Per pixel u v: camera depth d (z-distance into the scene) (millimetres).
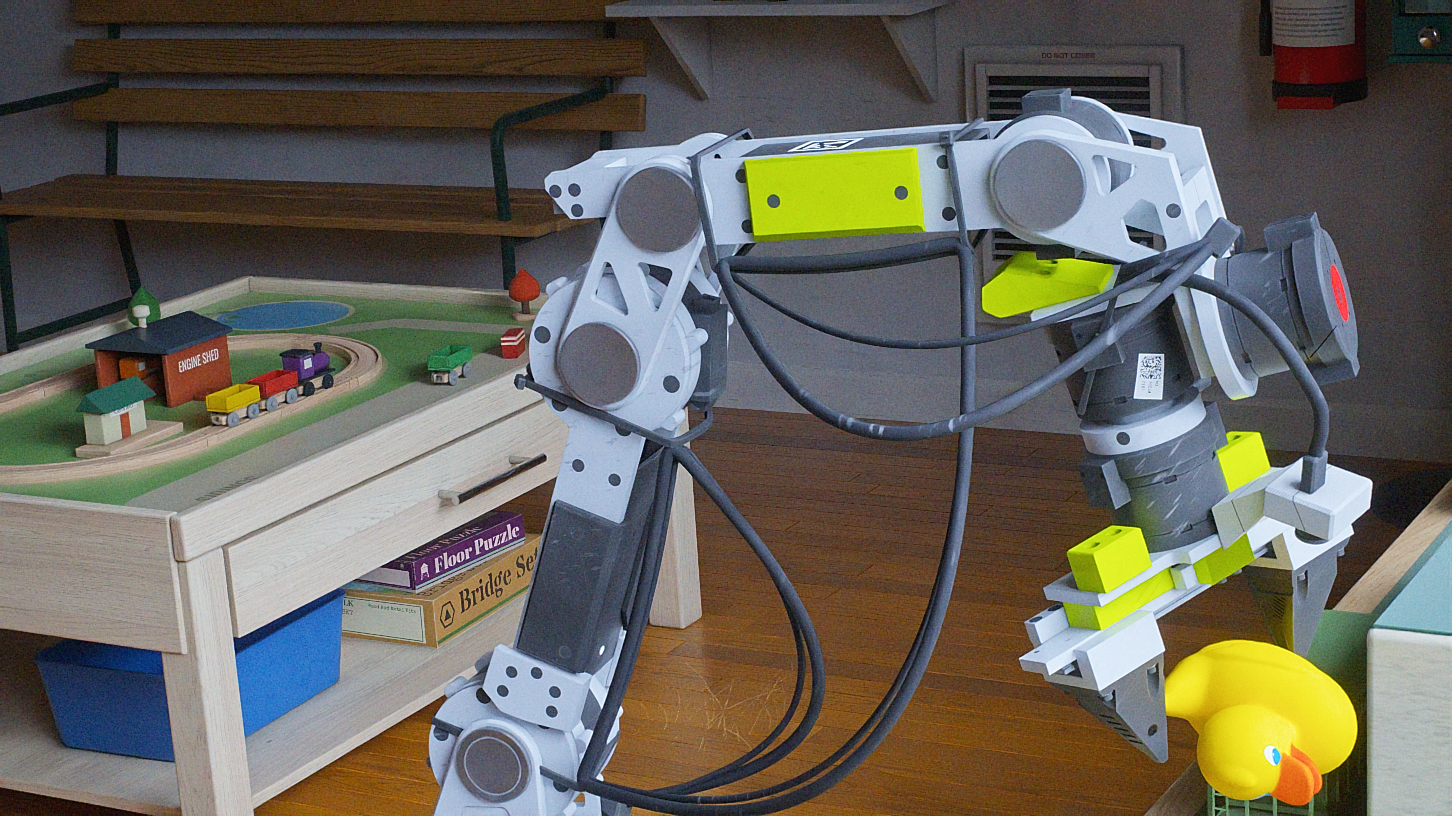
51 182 5488
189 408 3410
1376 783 1436
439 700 3621
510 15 5013
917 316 4836
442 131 5246
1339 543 1278
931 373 4852
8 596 3005
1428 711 1411
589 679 1335
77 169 5742
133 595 2908
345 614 3589
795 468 4629
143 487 3053
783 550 4176
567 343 1275
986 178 1194
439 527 3270
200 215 4963
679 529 3804
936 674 3596
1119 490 1217
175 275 5683
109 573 2917
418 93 5125
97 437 3205
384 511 3166
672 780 3293
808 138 1277
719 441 4836
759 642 3766
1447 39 3882
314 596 3057
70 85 5690
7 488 3087
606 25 4926
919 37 4614
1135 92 4489
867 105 4776
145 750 3207
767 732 3429
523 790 1351
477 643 3550
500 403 3370
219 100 5364
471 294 3922
